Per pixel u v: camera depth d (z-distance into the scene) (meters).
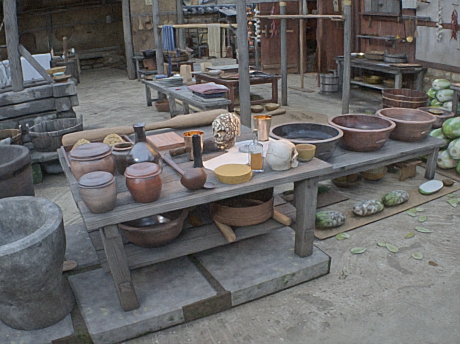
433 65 4.860
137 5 7.111
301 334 1.459
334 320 1.519
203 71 5.400
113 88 6.806
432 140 2.632
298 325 1.508
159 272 1.692
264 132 1.846
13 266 1.144
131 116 4.776
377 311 1.545
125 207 1.291
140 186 1.264
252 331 1.490
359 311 1.557
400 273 1.774
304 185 1.595
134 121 4.541
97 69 9.835
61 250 1.322
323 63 4.230
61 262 1.350
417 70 4.905
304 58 7.457
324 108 4.825
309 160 1.610
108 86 7.057
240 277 1.646
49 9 8.780
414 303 1.565
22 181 1.607
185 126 2.093
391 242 2.030
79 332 1.348
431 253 1.903
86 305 1.481
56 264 1.300
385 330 1.434
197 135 1.566
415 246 1.976
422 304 1.552
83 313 1.440
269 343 1.423
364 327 1.464
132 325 1.416
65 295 1.430
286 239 1.910
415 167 2.769
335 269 1.845
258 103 4.866
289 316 1.561
